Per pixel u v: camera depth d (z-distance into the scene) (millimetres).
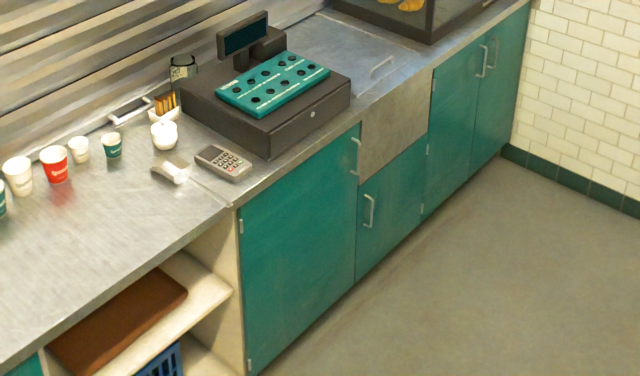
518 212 3357
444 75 2871
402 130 2758
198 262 2442
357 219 2719
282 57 2520
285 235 2389
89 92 2366
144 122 2444
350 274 2819
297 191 2358
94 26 2310
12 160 2148
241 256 2255
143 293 2330
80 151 2241
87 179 2198
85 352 2146
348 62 2723
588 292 2947
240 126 2273
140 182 2178
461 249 3170
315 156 2371
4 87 2149
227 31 2354
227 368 2565
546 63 3335
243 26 2399
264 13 2458
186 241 2000
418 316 2872
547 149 3497
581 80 3243
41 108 2249
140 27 2455
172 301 2299
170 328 2215
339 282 2773
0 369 1657
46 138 2299
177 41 2582
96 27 2316
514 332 2793
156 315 2254
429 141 2961
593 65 3178
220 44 2350
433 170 3078
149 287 2351
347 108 2477
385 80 2621
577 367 2655
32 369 1751
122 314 2261
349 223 2683
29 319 1754
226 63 2546
